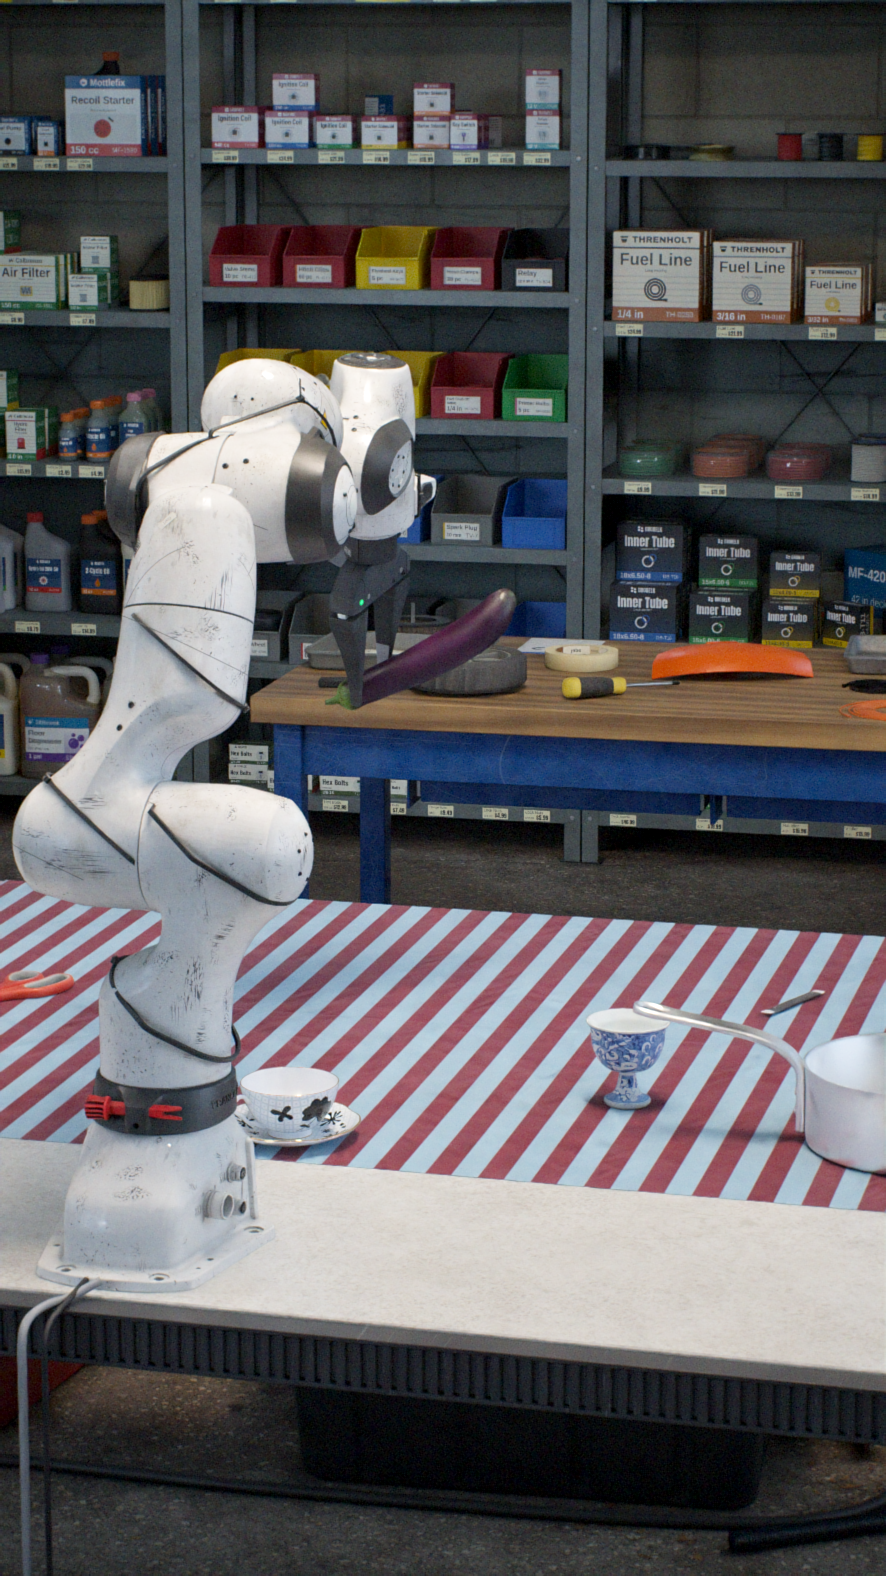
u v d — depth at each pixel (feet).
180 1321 8.826
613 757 15.927
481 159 23.992
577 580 24.444
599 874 24.533
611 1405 8.572
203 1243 9.210
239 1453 14.349
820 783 15.725
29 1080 10.862
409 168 25.609
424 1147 10.196
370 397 10.874
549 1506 13.694
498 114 25.372
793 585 24.584
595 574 24.405
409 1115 10.504
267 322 26.105
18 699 26.060
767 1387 8.451
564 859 24.894
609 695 16.189
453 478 25.283
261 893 9.059
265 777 25.682
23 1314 8.940
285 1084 10.397
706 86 24.979
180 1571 13.233
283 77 24.508
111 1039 9.261
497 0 23.739
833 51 24.720
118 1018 9.226
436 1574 13.207
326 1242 9.385
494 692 16.264
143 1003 9.179
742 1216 9.599
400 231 25.060
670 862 24.901
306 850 9.126
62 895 9.261
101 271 25.192
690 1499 13.777
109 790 9.153
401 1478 13.985
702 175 23.661
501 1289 9.028
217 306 25.508
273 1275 9.131
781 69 24.831
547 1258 9.261
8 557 25.845
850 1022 11.522
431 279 24.338
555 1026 11.471
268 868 9.030
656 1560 13.332
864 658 16.679
